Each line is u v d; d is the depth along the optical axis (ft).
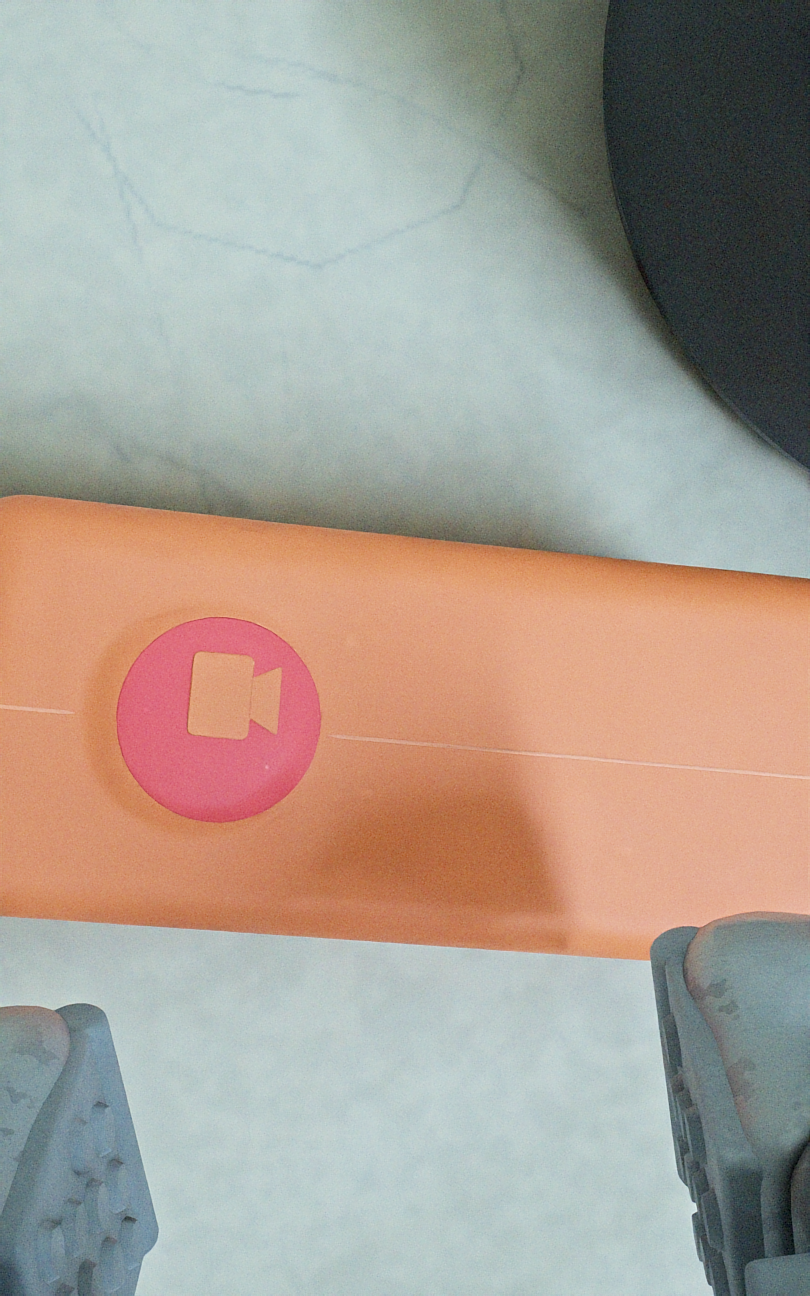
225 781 0.447
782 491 0.653
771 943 0.354
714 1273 0.323
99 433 0.612
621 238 0.653
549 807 0.465
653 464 0.646
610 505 0.641
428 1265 0.601
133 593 0.452
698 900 0.469
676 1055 0.354
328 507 0.623
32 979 0.588
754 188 0.514
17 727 0.443
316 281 0.631
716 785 0.473
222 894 0.449
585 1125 0.615
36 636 0.446
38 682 0.445
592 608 0.474
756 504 0.651
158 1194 0.588
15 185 0.616
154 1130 0.590
